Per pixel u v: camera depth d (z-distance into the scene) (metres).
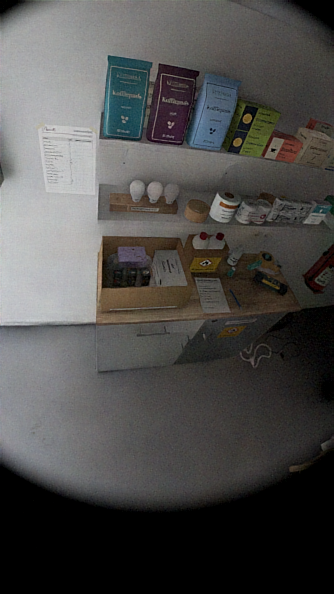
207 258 1.253
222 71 0.774
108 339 1.223
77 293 1.603
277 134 0.773
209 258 1.256
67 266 1.387
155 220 0.920
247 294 1.297
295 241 1.552
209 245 1.248
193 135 0.709
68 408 1.472
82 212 1.124
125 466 1.295
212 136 0.714
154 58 0.721
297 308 1.288
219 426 1.550
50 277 1.437
